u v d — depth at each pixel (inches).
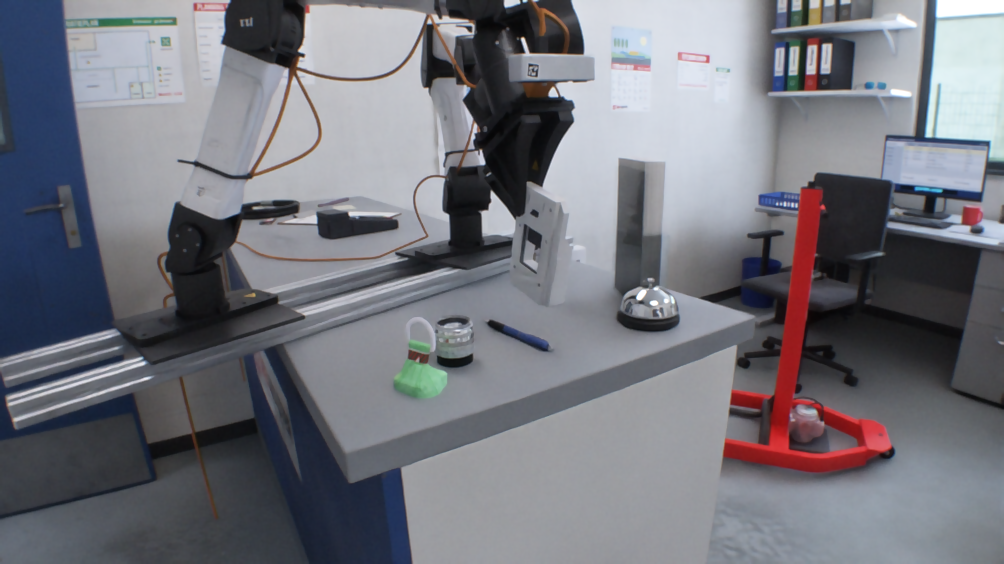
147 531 62.99
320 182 84.37
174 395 79.02
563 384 22.75
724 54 127.61
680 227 132.26
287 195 82.08
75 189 60.75
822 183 103.72
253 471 76.63
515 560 23.72
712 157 133.15
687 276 137.92
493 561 22.98
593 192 114.80
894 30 115.37
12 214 57.32
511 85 22.64
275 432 55.70
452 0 22.15
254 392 74.87
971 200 99.44
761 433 77.67
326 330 29.15
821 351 106.85
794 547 59.44
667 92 120.02
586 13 103.76
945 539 57.45
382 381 23.15
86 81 64.02
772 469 74.38
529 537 23.84
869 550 57.56
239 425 85.10
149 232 72.61
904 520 61.60
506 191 24.58
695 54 122.11
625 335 27.58
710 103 128.54
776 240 153.00
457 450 20.53
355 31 81.77
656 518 29.02
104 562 57.05
